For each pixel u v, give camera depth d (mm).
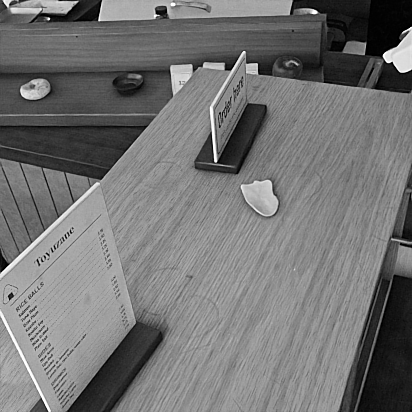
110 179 910
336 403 597
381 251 746
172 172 908
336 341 652
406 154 887
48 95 1744
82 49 1779
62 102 1705
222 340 667
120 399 624
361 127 950
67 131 1662
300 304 695
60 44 1778
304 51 1685
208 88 1087
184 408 609
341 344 649
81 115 1649
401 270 1336
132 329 671
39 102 1718
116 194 881
